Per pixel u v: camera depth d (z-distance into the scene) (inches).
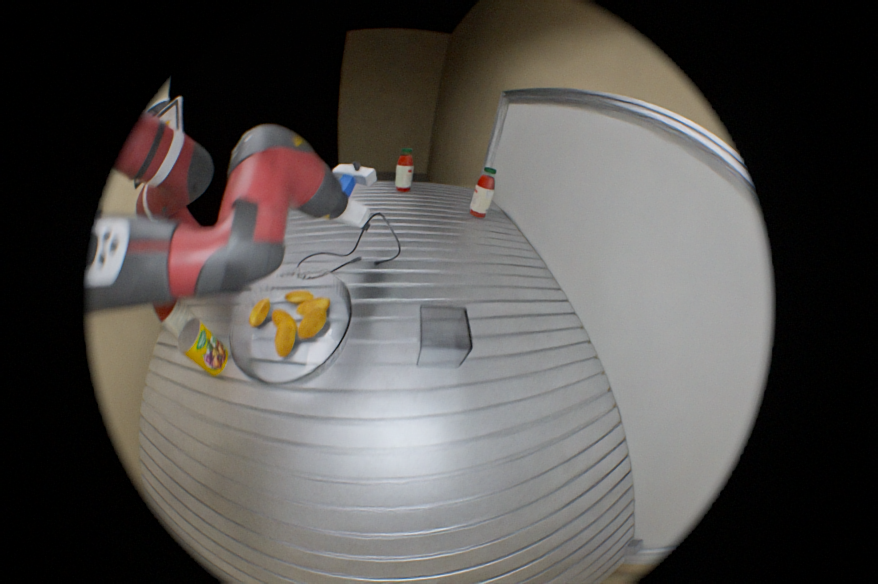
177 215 7.60
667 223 7.15
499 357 15.23
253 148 4.27
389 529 6.35
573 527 5.56
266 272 6.29
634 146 7.45
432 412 11.57
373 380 12.35
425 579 3.80
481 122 43.00
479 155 48.17
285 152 5.57
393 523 6.66
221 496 3.77
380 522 6.59
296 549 3.60
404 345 14.34
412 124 106.35
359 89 77.35
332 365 12.77
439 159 96.44
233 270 4.66
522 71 19.25
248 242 4.86
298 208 9.11
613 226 13.16
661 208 7.34
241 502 4.35
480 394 12.68
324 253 19.40
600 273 15.66
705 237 3.64
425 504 8.01
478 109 42.84
